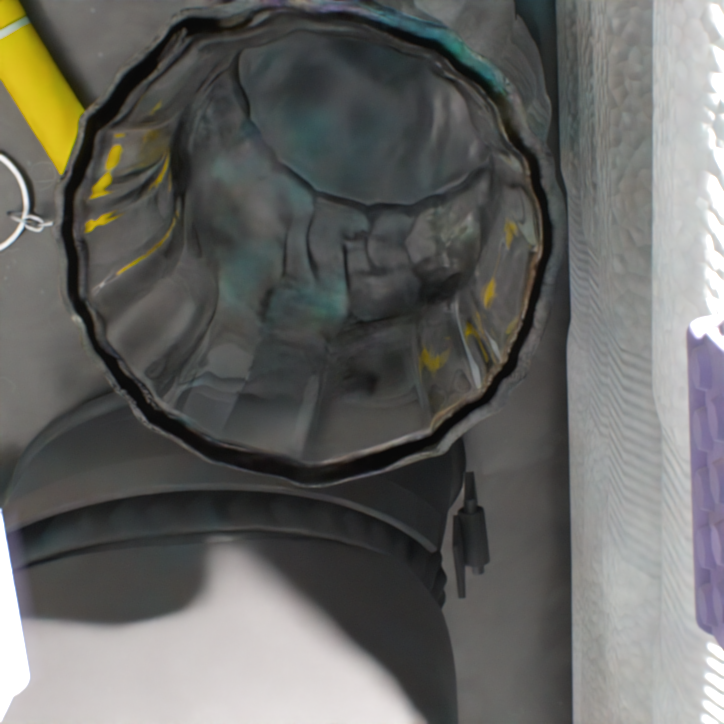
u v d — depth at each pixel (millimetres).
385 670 284
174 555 328
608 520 271
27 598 321
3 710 102
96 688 279
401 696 277
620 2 226
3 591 103
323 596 308
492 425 420
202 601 308
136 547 338
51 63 388
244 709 267
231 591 310
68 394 426
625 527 256
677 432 189
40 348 422
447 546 433
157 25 393
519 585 435
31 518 341
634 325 240
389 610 307
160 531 336
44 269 415
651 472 246
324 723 263
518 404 418
